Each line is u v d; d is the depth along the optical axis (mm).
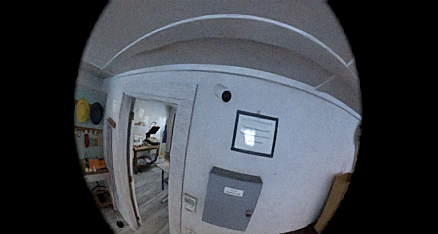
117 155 726
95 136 736
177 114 595
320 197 305
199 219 485
